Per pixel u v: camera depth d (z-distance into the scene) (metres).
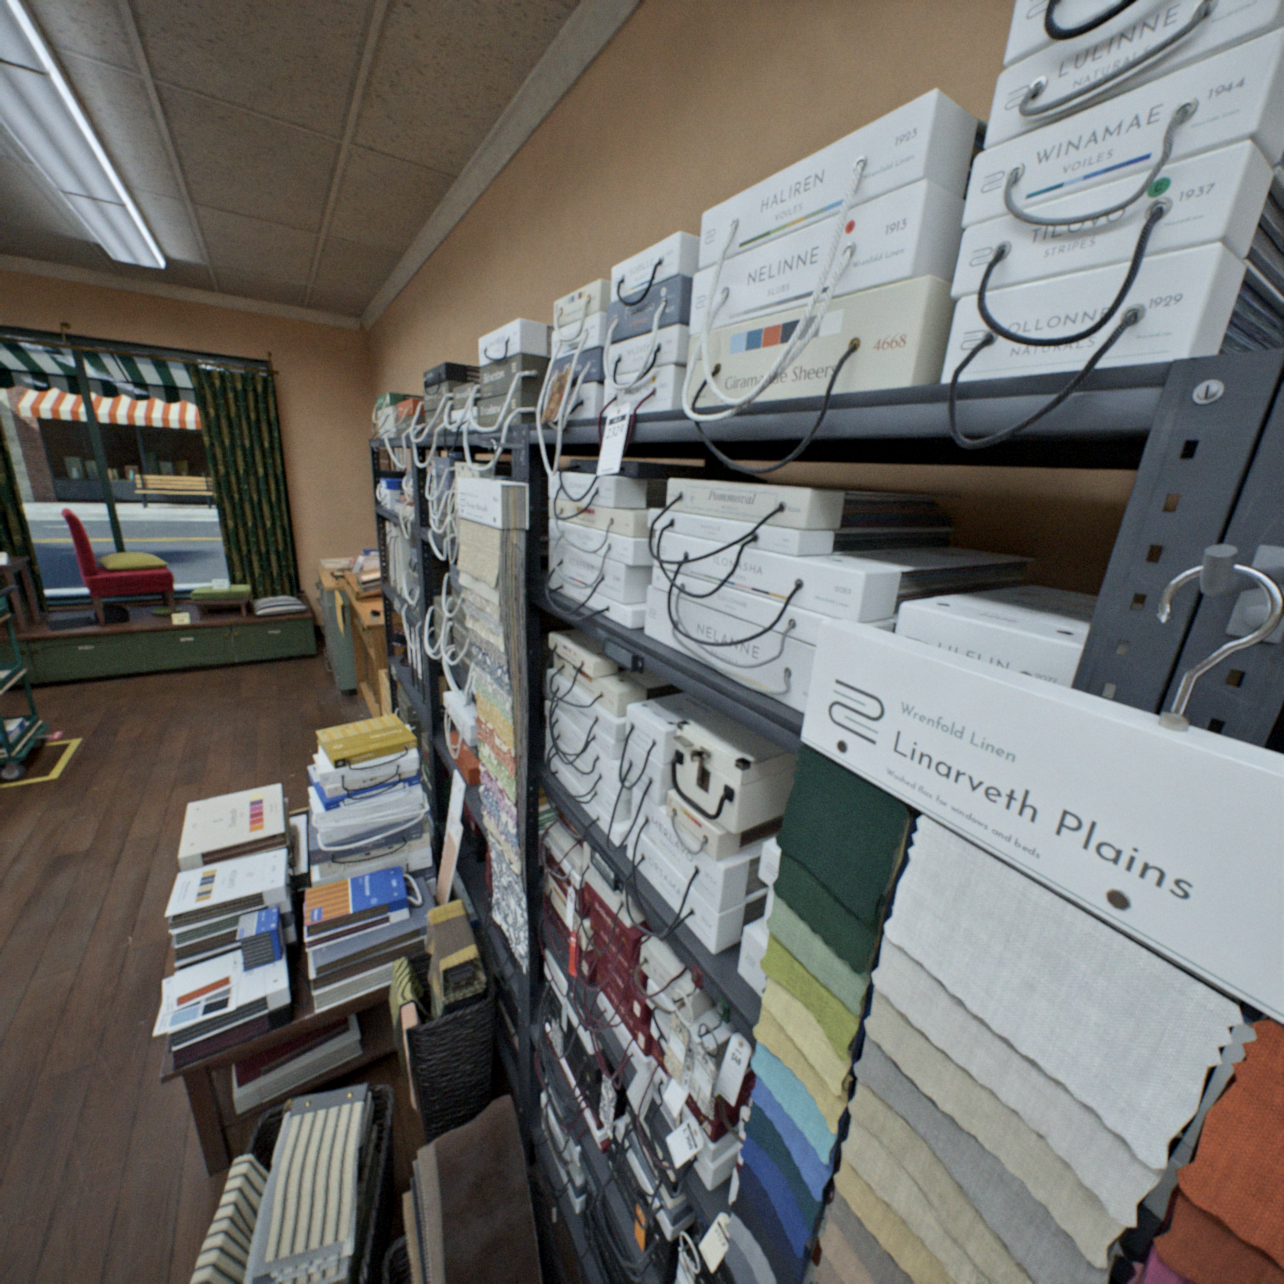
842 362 0.425
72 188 2.613
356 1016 1.723
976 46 0.786
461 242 2.719
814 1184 0.429
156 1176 1.419
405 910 1.540
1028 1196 0.276
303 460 5.228
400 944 1.506
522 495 0.873
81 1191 1.382
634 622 0.764
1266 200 0.291
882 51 0.898
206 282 4.272
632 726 0.793
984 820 0.275
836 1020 0.380
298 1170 1.087
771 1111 0.475
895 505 0.587
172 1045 1.268
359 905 1.490
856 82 0.940
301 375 5.040
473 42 1.658
